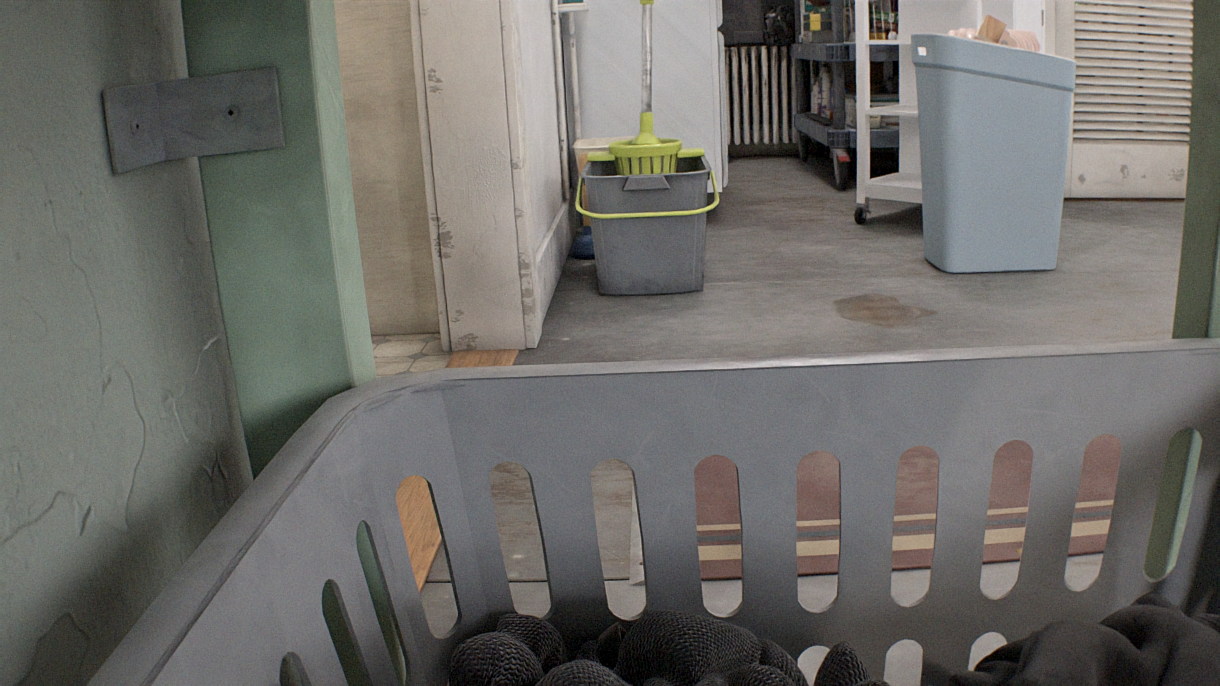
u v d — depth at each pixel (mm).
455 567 456
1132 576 448
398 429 435
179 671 240
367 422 419
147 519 417
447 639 456
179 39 457
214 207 449
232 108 429
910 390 435
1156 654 347
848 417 438
